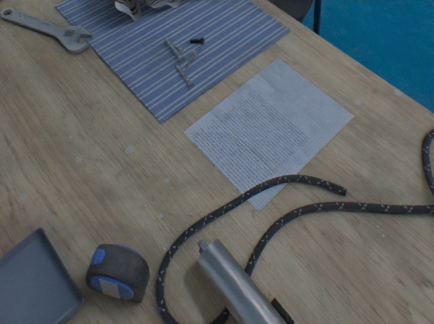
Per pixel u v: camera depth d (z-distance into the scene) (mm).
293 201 685
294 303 598
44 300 596
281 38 918
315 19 1774
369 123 782
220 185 700
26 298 598
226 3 985
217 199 685
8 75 845
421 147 754
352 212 677
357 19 2209
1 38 910
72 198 685
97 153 735
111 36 911
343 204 674
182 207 676
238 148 742
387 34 2141
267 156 734
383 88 835
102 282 561
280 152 739
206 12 964
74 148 741
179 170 716
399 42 2106
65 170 715
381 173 720
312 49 899
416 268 631
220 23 941
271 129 768
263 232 654
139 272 571
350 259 634
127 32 919
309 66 868
